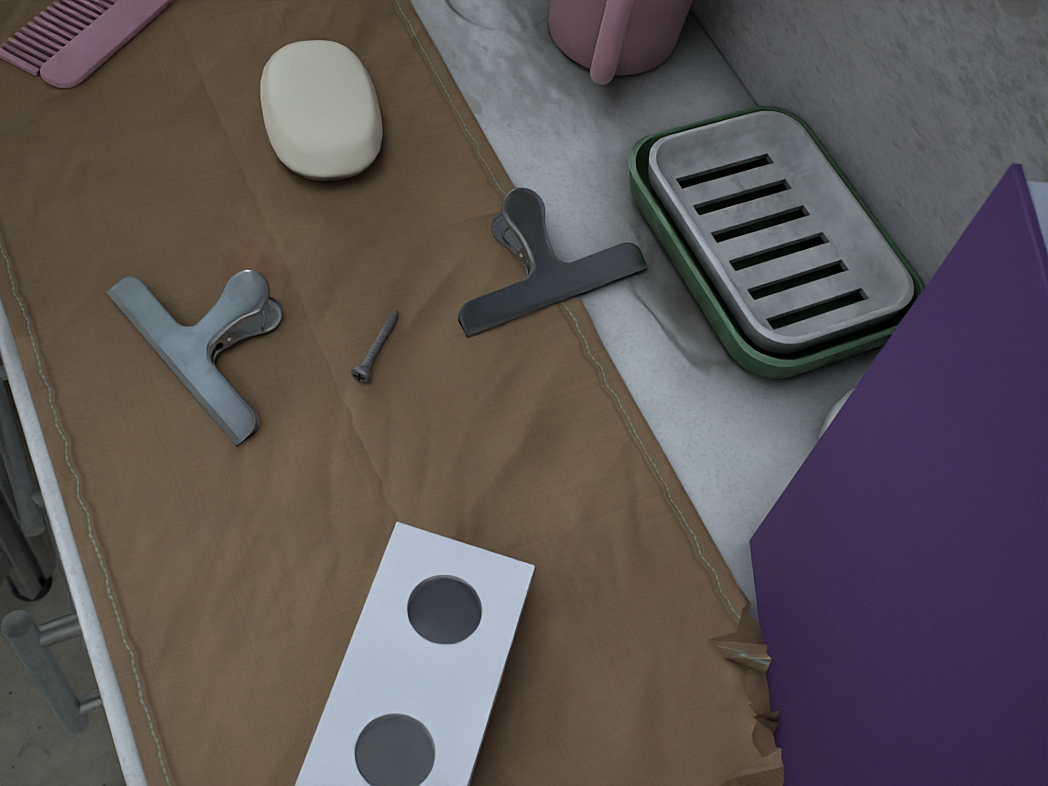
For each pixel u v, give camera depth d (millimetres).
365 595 443
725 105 597
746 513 480
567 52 594
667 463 487
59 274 499
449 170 552
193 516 451
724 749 429
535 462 479
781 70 577
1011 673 278
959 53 470
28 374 473
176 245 513
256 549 447
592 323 515
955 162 489
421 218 535
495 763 417
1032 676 270
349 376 490
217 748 409
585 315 516
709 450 493
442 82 580
